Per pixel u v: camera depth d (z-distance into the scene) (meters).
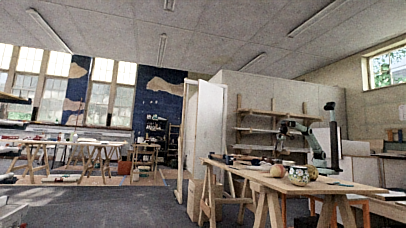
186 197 3.110
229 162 1.612
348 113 4.463
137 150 5.333
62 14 3.654
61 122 6.454
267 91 4.057
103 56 5.480
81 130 6.570
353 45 4.107
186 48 4.701
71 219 2.059
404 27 3.420
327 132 2.226
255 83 4.011
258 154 3.813
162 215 2.318
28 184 3.295
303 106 4.223
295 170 0.927
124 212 2.338
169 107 7.421
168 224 2.083
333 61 4.911
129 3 3.239
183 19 3.579
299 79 6.050
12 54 6.494
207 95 3.309
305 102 4.214
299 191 0.836
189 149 5.987
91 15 3.629
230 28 3.770
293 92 4.218
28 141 3.337
